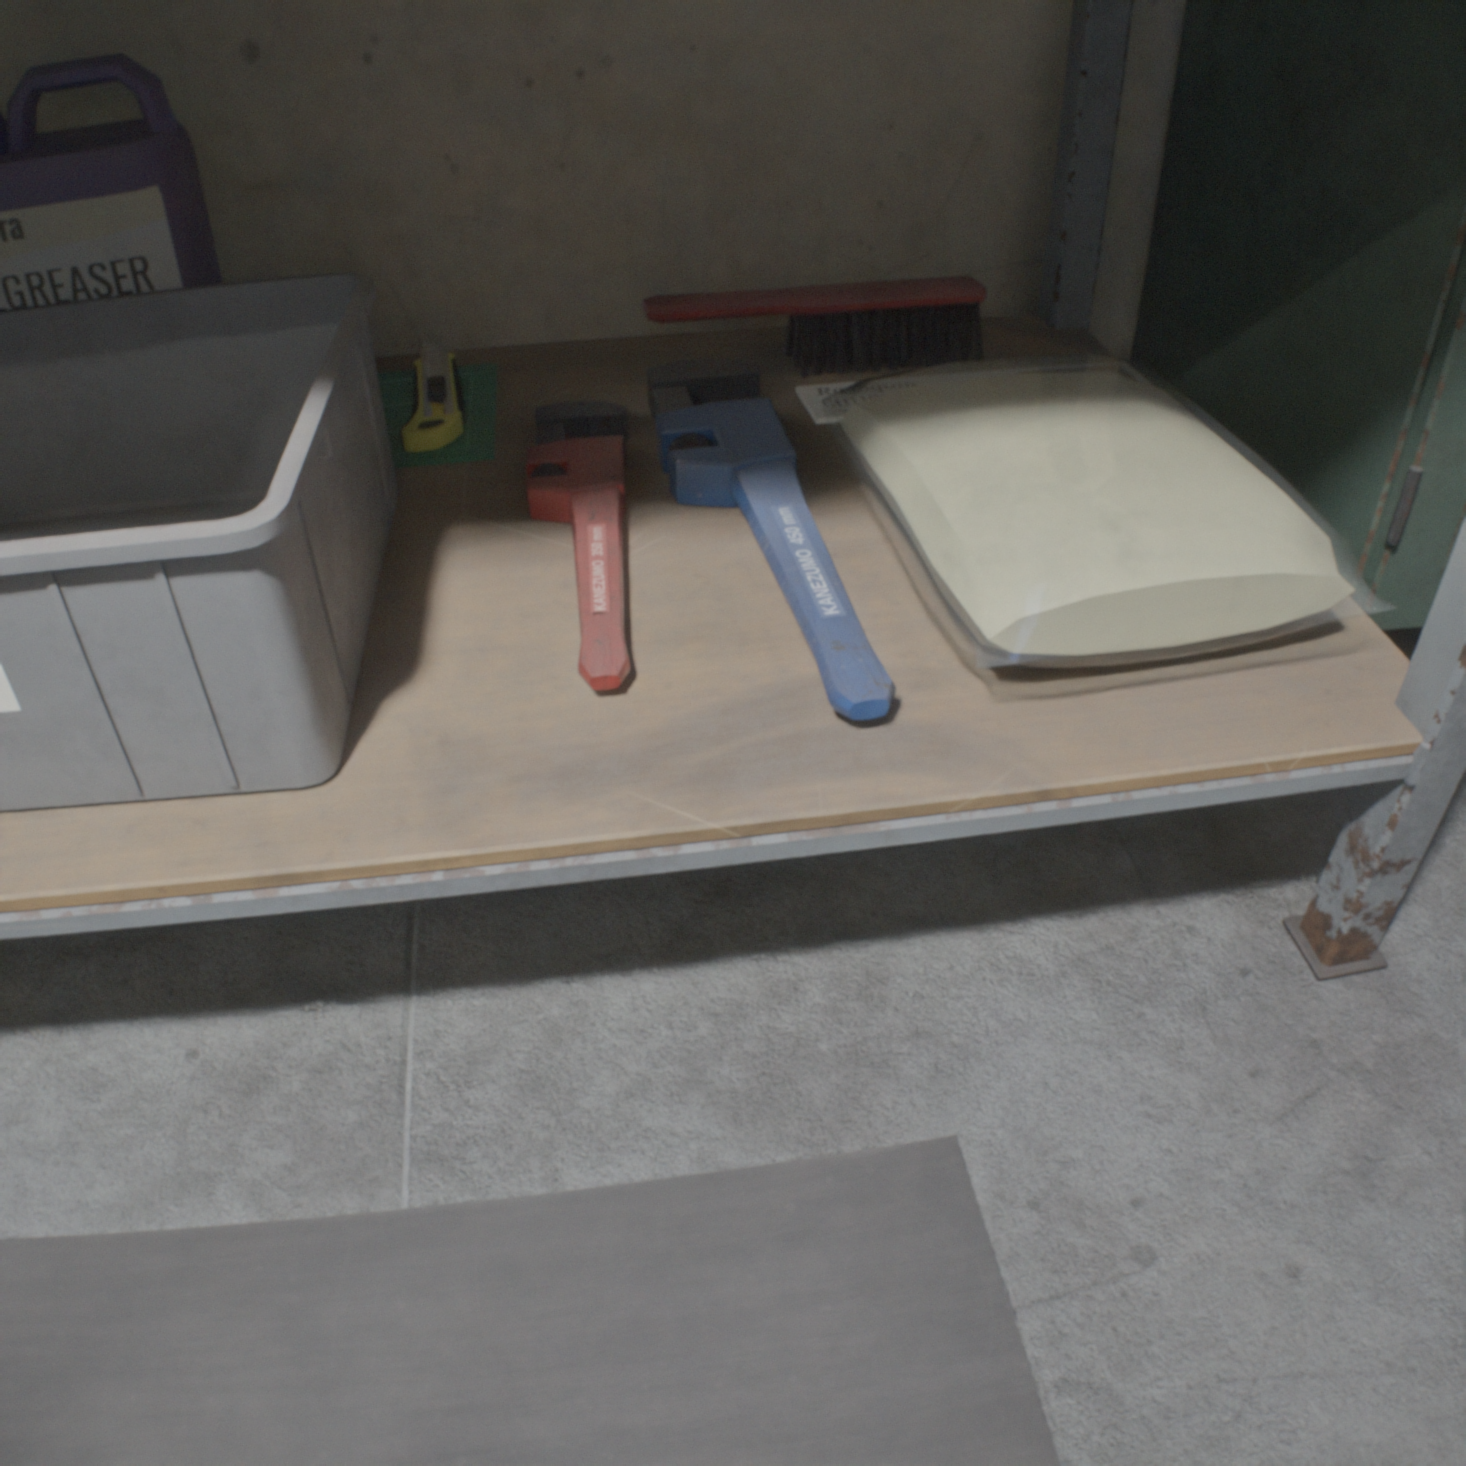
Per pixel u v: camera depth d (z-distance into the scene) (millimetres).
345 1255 606
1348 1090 687
